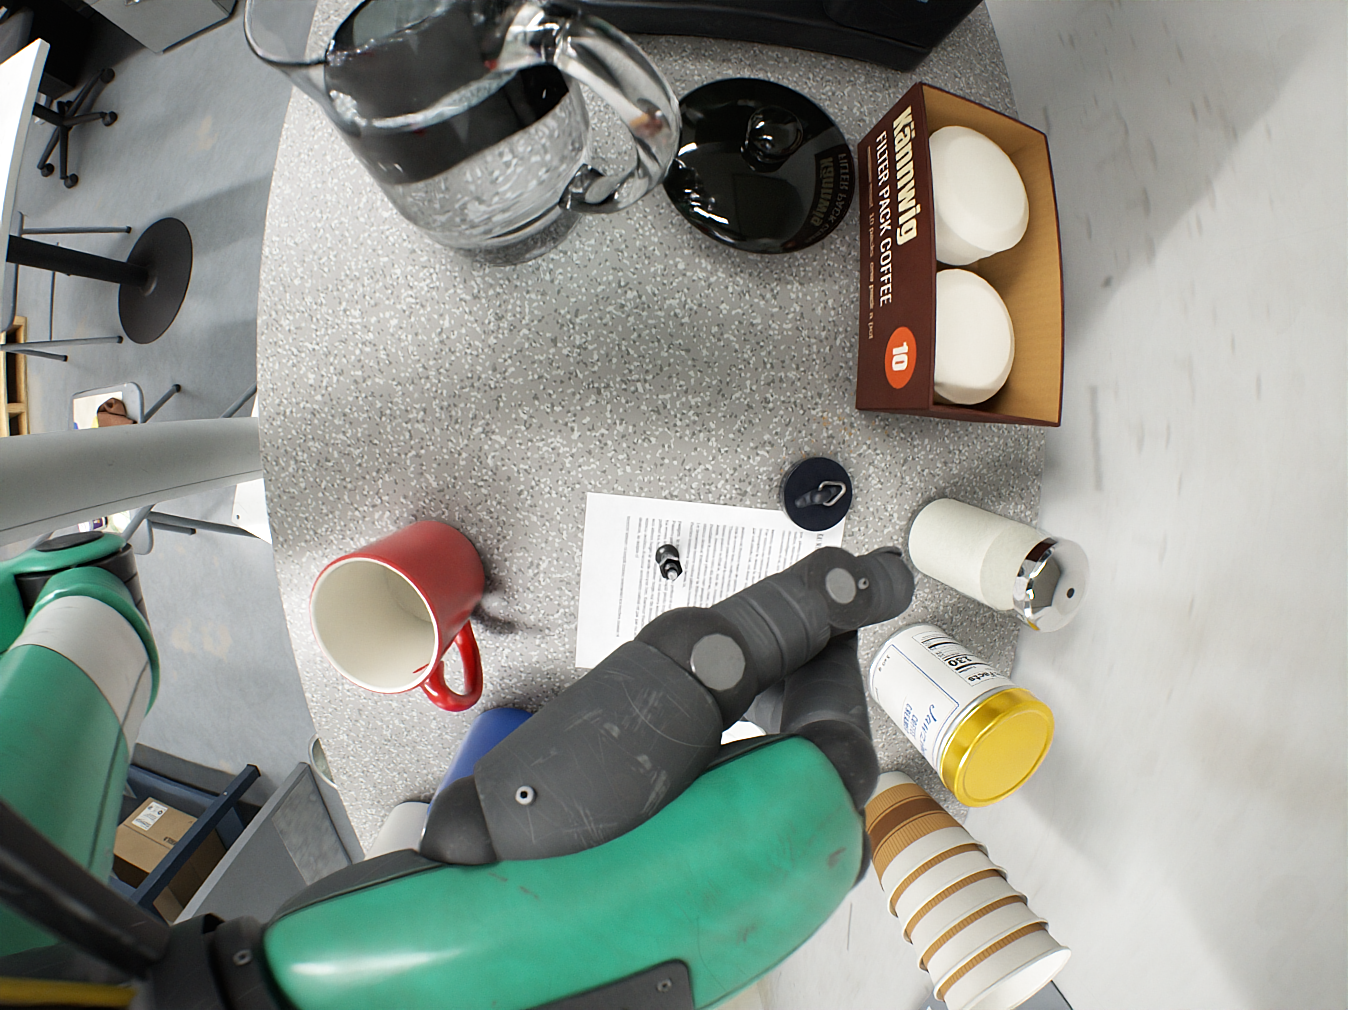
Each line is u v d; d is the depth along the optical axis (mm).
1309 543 128
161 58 784
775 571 338
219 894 698
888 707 328
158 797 1071
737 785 82
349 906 53
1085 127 247
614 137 280
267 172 983
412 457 305
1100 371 298
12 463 223
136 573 228
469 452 308
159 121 855
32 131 689
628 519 323
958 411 238
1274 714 135
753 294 306
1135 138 204
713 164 255
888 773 380
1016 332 277
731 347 311
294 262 272
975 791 240
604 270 296
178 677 1205
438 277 286
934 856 272
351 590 261
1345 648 97
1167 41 138
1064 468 348
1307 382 124
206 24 762
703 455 321
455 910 56
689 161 257
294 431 293
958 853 266
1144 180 211
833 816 81
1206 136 145
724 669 99
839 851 81
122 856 748
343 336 286
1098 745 283
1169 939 149
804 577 120
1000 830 380
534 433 309
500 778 76
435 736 340
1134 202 227
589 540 323
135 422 658
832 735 97
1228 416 186
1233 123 122
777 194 260
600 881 64
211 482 593
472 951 51
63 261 590
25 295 857
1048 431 365
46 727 65
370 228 275
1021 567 228
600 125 277
